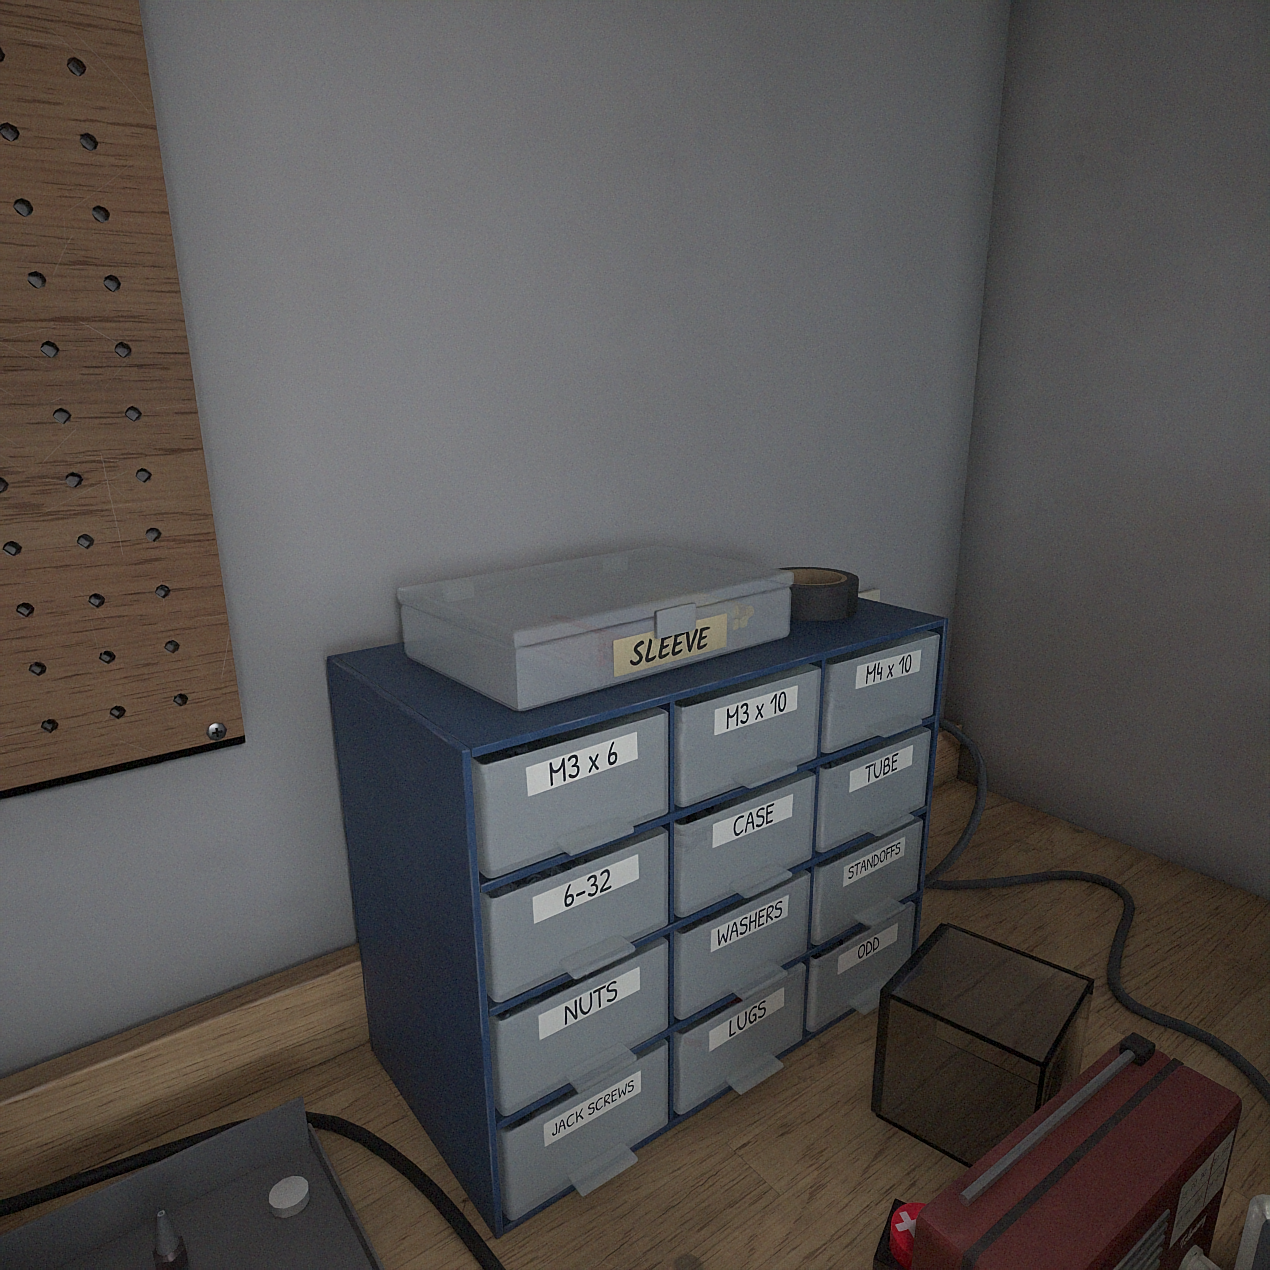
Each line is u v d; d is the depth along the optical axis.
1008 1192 0.318
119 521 0.380
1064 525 0.728
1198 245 0.617
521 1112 0.391
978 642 0.811
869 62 0.614
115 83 0.346
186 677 0.410
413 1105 0.465
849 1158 0.440
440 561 0.503
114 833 0.431
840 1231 0.402
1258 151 0.581
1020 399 0.738
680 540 0.606
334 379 0.446
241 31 0.390
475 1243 0.391
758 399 0.621
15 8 0.324
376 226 0.442
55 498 0.364
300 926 0.501
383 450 0.469
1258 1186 0.423
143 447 0.379
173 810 0.445
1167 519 0.665
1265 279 0.590
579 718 0.363
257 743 0.463
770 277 0.603
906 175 0.660
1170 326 0.640
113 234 0.356
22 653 0.369
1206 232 0.612
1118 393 0.676
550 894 0.372
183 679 0.409
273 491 0.441
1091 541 0.713
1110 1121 0.349
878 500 0.724
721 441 0.609
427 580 0.501
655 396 0.567
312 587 0.463
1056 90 0.673
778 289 0.610
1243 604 0.635
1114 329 0.671
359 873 0.467
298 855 0.491
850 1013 0.537
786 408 0.639
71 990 0.435
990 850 0.721
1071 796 0.765
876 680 0.476
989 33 0.681
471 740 0.342
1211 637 0.655
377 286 0.449
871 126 0.628
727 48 0.542
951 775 0.844
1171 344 0.642
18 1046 0.426
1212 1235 0.377
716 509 0.620
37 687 0.375
